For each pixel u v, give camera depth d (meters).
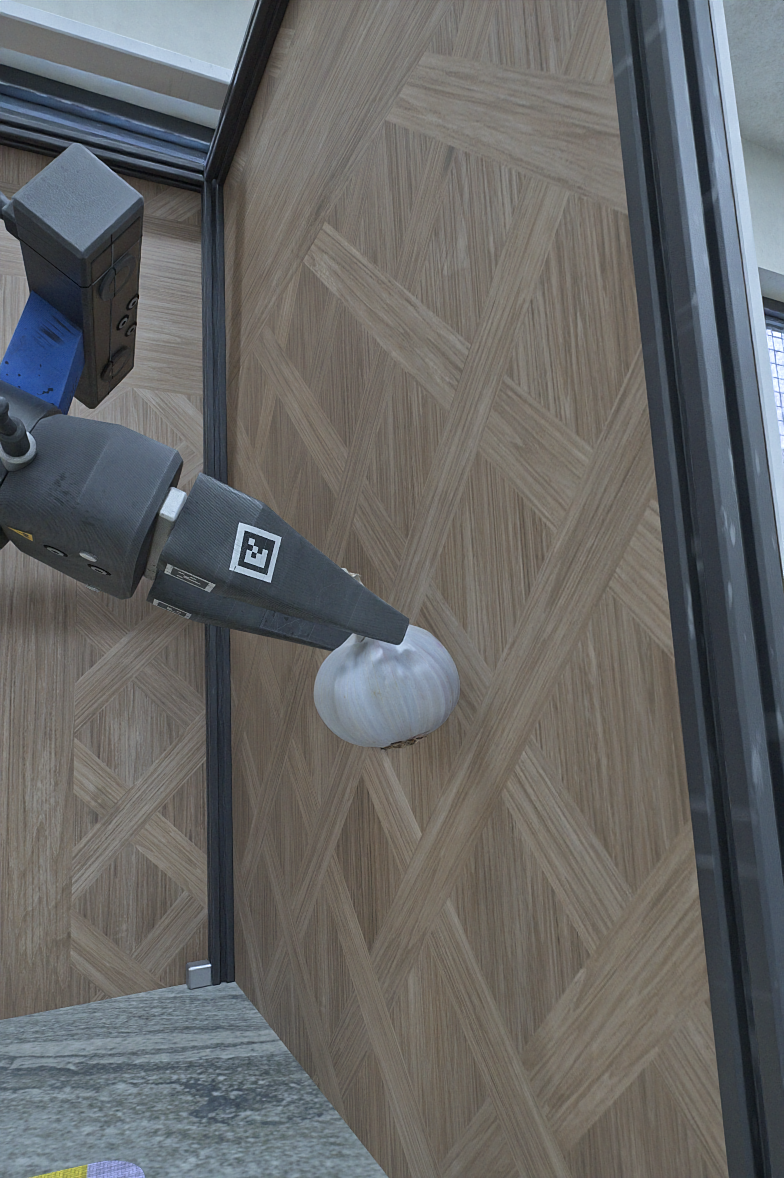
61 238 0.225
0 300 0.696
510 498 0.296
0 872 0.625
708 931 0.181
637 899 0.230
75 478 0.223
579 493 0.259
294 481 0.547
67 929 0.639
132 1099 0.472
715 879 0.180
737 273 0.199
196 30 1.775
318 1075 0.475
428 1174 0.344
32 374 0.263
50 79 1.726
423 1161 0.348
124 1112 0.456
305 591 0.255
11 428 0.213
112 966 0.649
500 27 0.311
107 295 0.257
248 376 0.676
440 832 0.341
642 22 0.209
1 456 0.229
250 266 0.678
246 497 0.242
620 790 0.237
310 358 0.521
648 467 0.230
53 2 1.627
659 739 0.223
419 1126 0.353
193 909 0.683
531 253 0.287
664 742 0.221
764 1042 0.167
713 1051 0.203
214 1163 0.400
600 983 0.244
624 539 0.238
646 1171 0.224
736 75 2.435
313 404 0.513
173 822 0.688
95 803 0.663
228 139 0.731
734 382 0.193
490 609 0.308
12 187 0.717
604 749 0.245
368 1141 0.404
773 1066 0.165
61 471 0.227
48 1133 0.437
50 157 0.737
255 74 0.653
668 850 0.219
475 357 0.323
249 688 0.648
